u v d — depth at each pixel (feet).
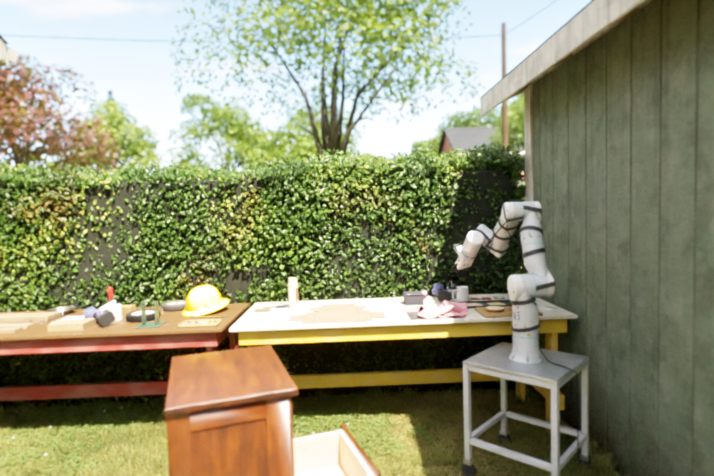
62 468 8.468
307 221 11.182
